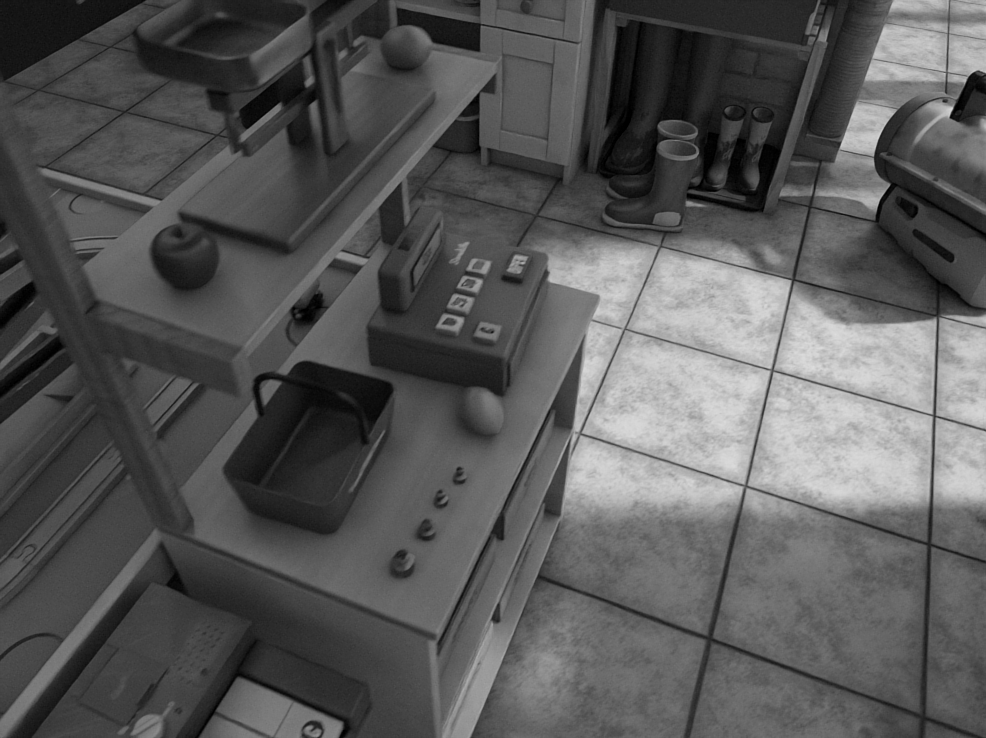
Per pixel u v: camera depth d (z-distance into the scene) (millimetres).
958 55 2884
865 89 2696
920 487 1578
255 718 791
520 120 2171
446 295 990
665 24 1962
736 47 2268
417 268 958
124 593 854
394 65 884
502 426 934
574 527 1499
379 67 895
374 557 814
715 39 2109
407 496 865
